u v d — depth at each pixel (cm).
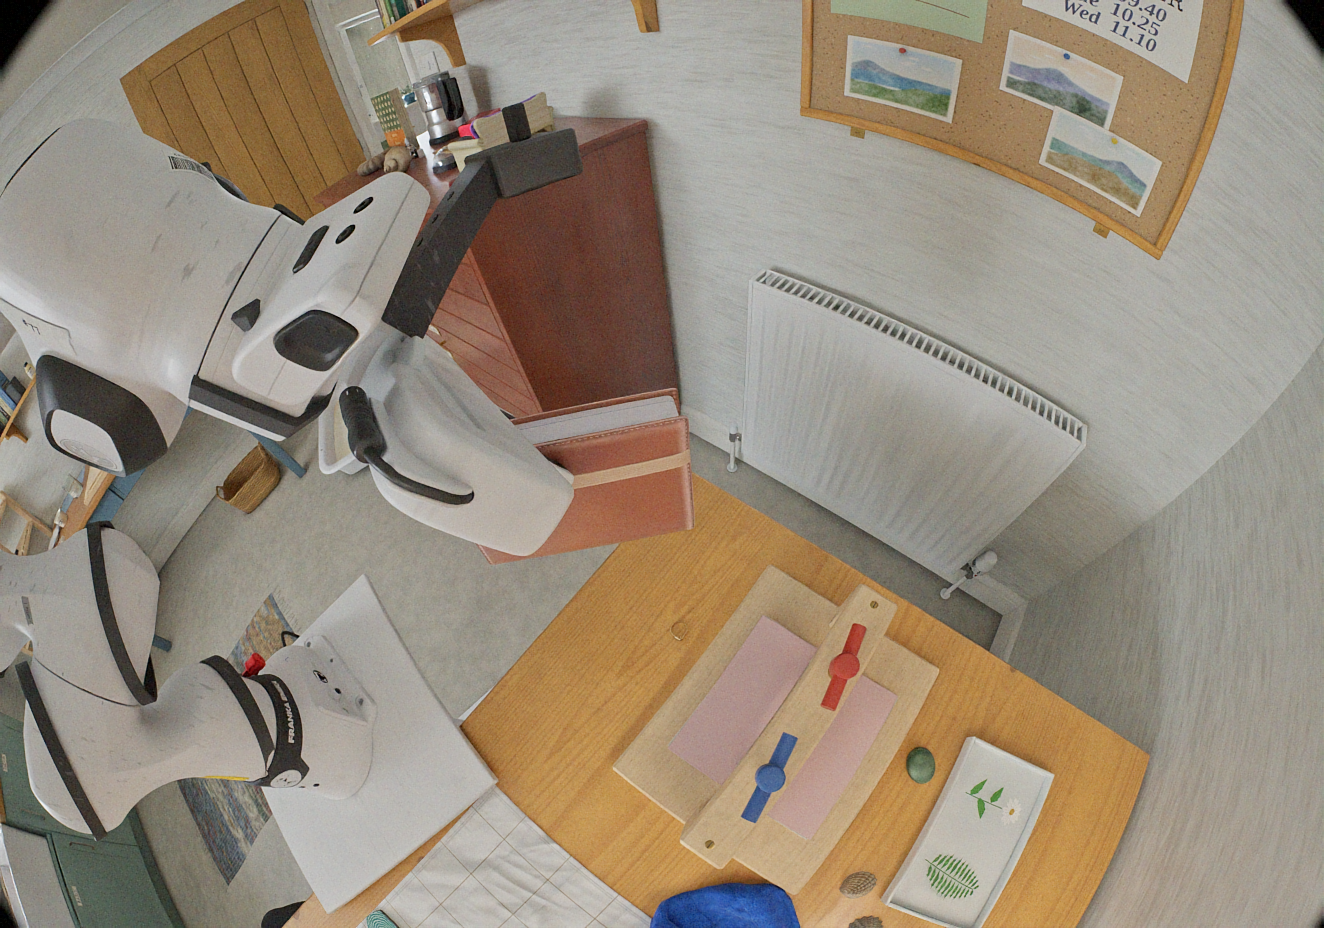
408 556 143.7
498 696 46.5
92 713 11.4
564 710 45.4
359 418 12.9
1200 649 32.0
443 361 24.5
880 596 38.6
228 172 101.5
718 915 31.4
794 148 63.2
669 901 32.7
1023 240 49.4
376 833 36.0
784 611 47.0
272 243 10.8
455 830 38.1
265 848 85.9
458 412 17.7
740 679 43.3
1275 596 20.4
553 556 139.2
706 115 67.1
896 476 97.2
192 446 153.7
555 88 78.1
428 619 131.0
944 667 43.1
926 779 35.7
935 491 91.6
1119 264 39.8
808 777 37.3
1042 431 61.6
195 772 20.0
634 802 39.7
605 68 68.1
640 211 88.0
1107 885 23.5
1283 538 21.4
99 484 83.5
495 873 35.5
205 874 73.2
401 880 34.4
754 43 50.4
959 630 113.0
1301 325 17.3
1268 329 23.2
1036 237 47.5
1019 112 35.1
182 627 133.1
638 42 59.8
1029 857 29.2
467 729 44.6
